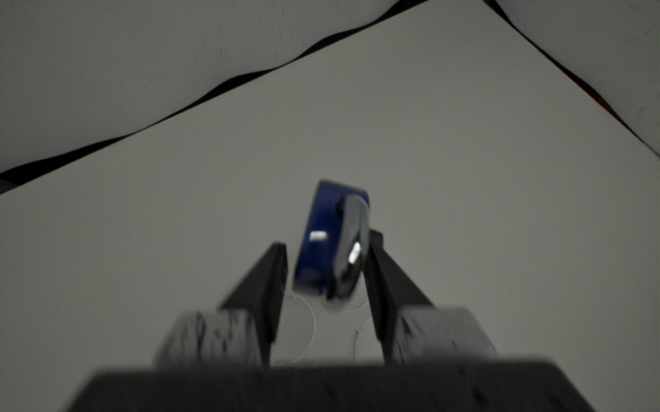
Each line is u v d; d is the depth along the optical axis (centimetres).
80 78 25.3
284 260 9.0
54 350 25.3
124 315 26.7
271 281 7.7
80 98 26.9
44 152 30.4
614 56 38.7
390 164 34.9
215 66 34.2
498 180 35.5
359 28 71.2
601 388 28.3
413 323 5.1
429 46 42.5
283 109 36.3
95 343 25.7
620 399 28.1
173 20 26.8
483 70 41.8
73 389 24.4
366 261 9.0
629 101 39.5
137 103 30.5
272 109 36.1
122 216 29.8
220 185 32.0
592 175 37.1
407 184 34.2
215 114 35.1
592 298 31.4
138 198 30.6
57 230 28.8
